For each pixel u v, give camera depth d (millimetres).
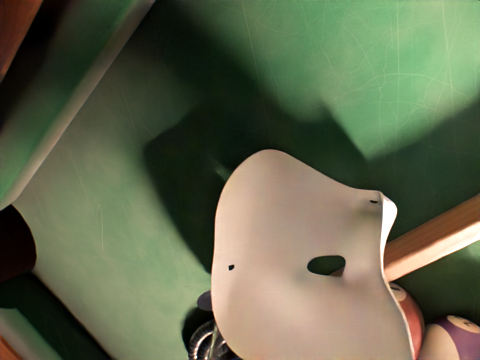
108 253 279
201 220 238
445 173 178
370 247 168
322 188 198
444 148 174
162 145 226
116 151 240
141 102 220
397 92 172
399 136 179
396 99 173
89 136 243
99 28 166
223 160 216
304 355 172
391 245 192
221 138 211
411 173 184
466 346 164
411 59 165
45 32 171
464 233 154
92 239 279
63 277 309
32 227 298
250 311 180
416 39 161
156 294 279
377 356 150
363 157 188
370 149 186
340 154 192
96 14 162
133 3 161
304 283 191
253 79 192
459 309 203
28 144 209
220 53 193
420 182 184
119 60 214
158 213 248
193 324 278
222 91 200
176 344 293
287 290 189
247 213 199
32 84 186
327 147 193
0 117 201
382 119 178
